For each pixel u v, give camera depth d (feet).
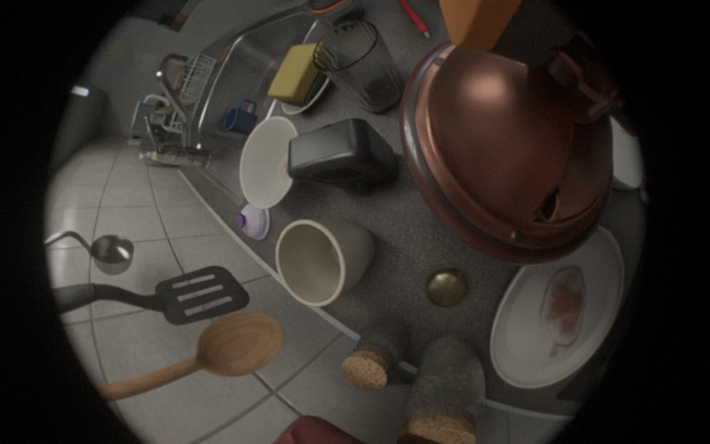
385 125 0.715
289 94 0.708
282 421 0.342
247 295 0.618
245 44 1.434
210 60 1.713
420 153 0.210
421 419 0.296
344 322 0.837
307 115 0.890
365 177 0.620
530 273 0.464
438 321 0.644
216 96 1.582
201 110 1.642
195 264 0.791
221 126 1.811
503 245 0.170
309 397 0.455
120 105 1.872
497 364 0.467
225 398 0.334
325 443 0.192
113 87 1.456
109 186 0.819
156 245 0.728
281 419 0.347
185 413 0.218
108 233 0.533
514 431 0.281
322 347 0.690
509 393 0.452
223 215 1.285
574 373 0.270
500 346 0.490
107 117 1.687
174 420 0.176
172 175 1.689
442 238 0.639
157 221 0.895
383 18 0.665
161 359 0.315
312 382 0.517
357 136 0.428
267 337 0.457
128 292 0.289
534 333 0.435
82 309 0.179
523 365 0.435
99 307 0.257
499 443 0.249
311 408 0.417
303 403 0.427
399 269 0.715
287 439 0.182
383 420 0.424
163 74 0.708
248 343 0.413
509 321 0.495
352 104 0.776
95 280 0.310
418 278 0.682
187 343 0.427
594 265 0.313
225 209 1.267
